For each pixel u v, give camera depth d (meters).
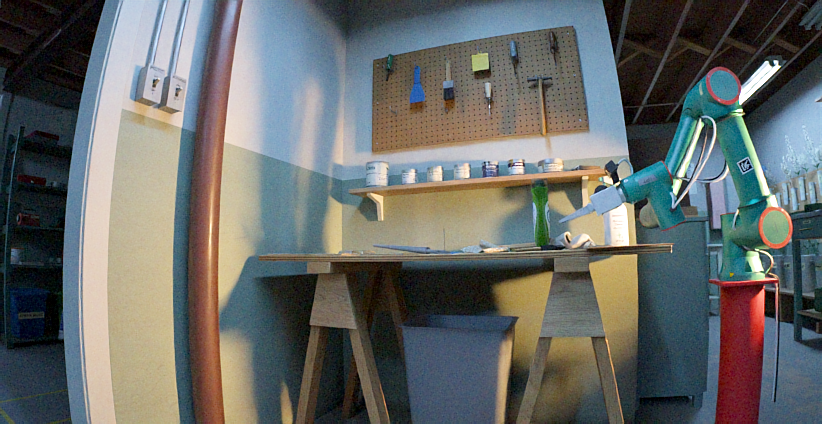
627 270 1.449
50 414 1.216
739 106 0.905
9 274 2.032
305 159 1.688
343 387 1.831
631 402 1.371
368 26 2.029
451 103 1.778
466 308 1.671
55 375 1.679
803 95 2.475
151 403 0.893
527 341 1.560
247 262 1.322
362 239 1.890
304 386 1.294
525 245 1.510
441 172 1.680
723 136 0.940
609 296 1.463
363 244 1.885
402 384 1.734
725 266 1.024
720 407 0.968
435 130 1.792
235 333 1.233
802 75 2.439
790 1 1.778
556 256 0.970
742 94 2.704
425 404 1.248
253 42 1.383
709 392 1.531
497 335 1.178
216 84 1.090
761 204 0.862
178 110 1.015
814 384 1.299
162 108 0.992
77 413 0.732
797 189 2.707
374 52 1.993
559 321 1.016
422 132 1.814
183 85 1.029
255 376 1.294
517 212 1.639
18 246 2.346
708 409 1.353
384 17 1.999
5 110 2.239
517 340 1.576
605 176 1.398
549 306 1.032
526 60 1.671
